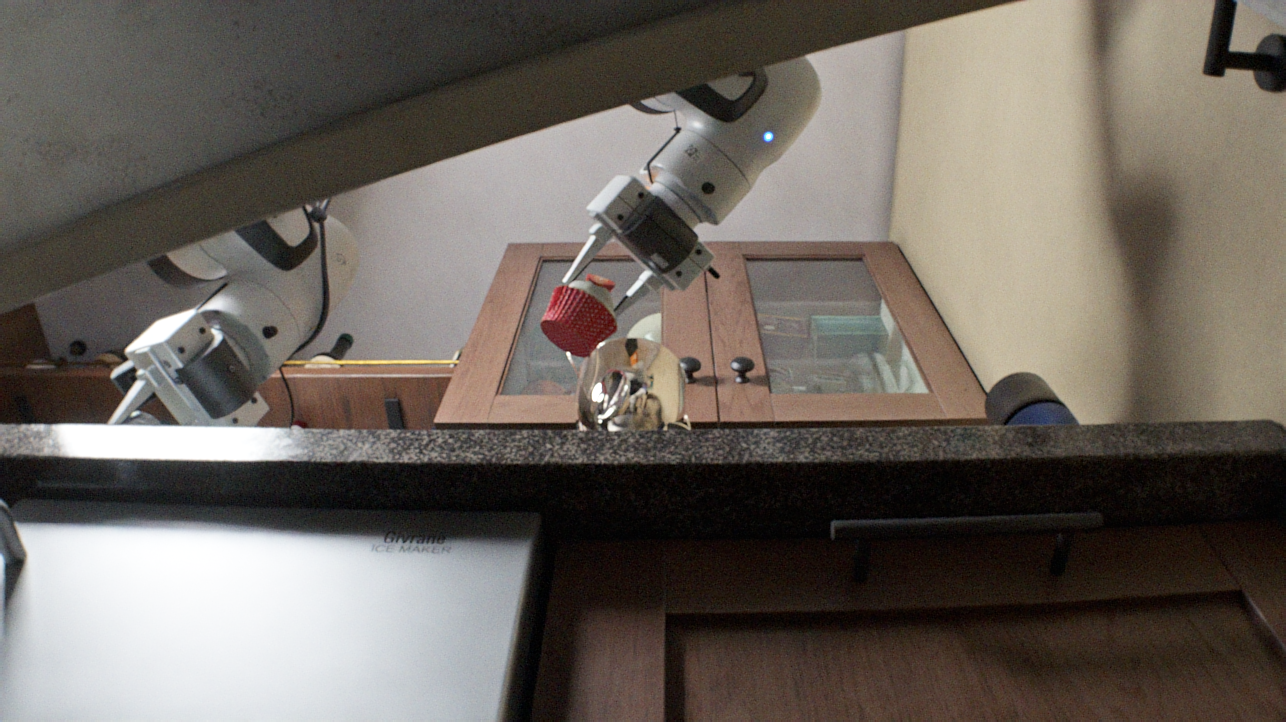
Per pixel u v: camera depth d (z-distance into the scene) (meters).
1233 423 0.617
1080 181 0.961
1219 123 0.689
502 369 1.344
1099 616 0.541
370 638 0.490
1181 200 0.754
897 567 0.579
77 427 0.624
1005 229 1.199
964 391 1.276
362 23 0.382
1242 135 0.658
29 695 0.440
